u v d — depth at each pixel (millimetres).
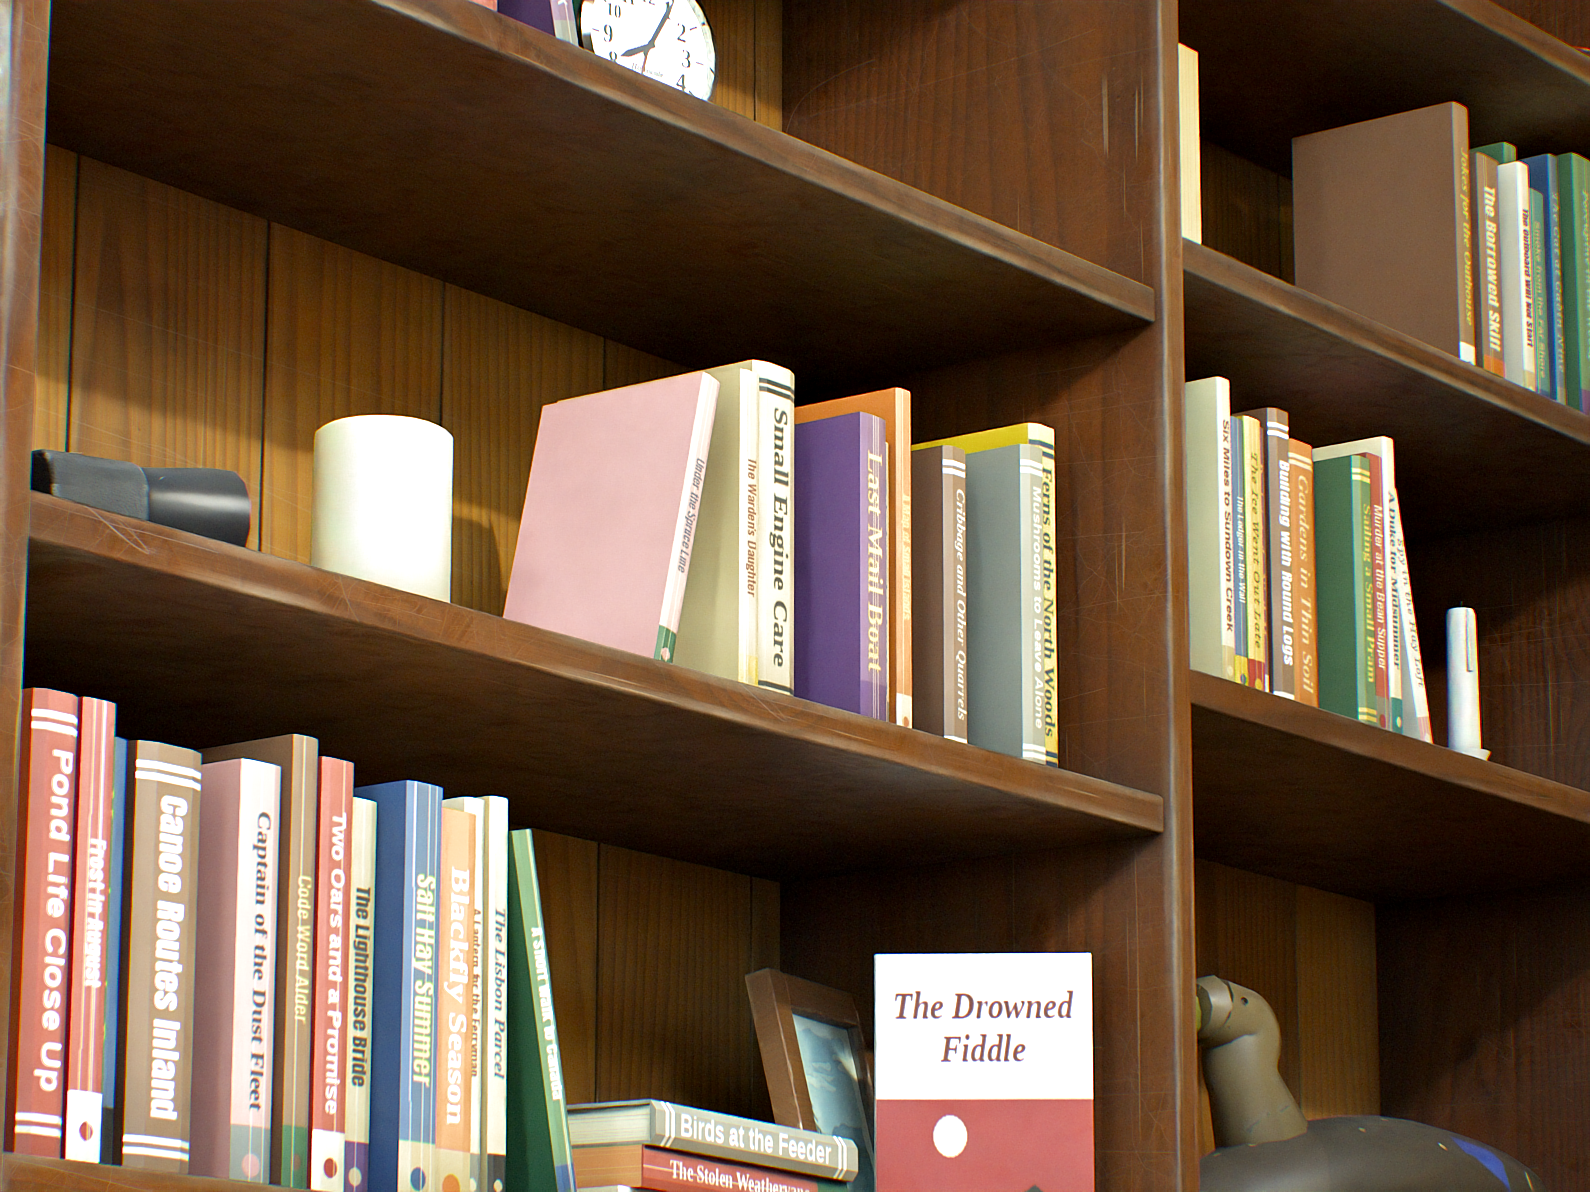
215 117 2345
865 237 2535
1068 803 2551
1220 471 2782
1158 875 2622
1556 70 3153
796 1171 2421
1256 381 2955
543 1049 2228
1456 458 3138
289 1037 2100
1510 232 3131
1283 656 2839
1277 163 3345
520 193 2462
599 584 2384
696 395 2400
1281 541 2856
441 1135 2158
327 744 2382
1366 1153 2937
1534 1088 3229
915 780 2473
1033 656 2596
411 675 2221
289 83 2295
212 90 2305
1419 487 3213
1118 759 2653
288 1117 2092
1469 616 3178
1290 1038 3218
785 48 2908
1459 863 3172
